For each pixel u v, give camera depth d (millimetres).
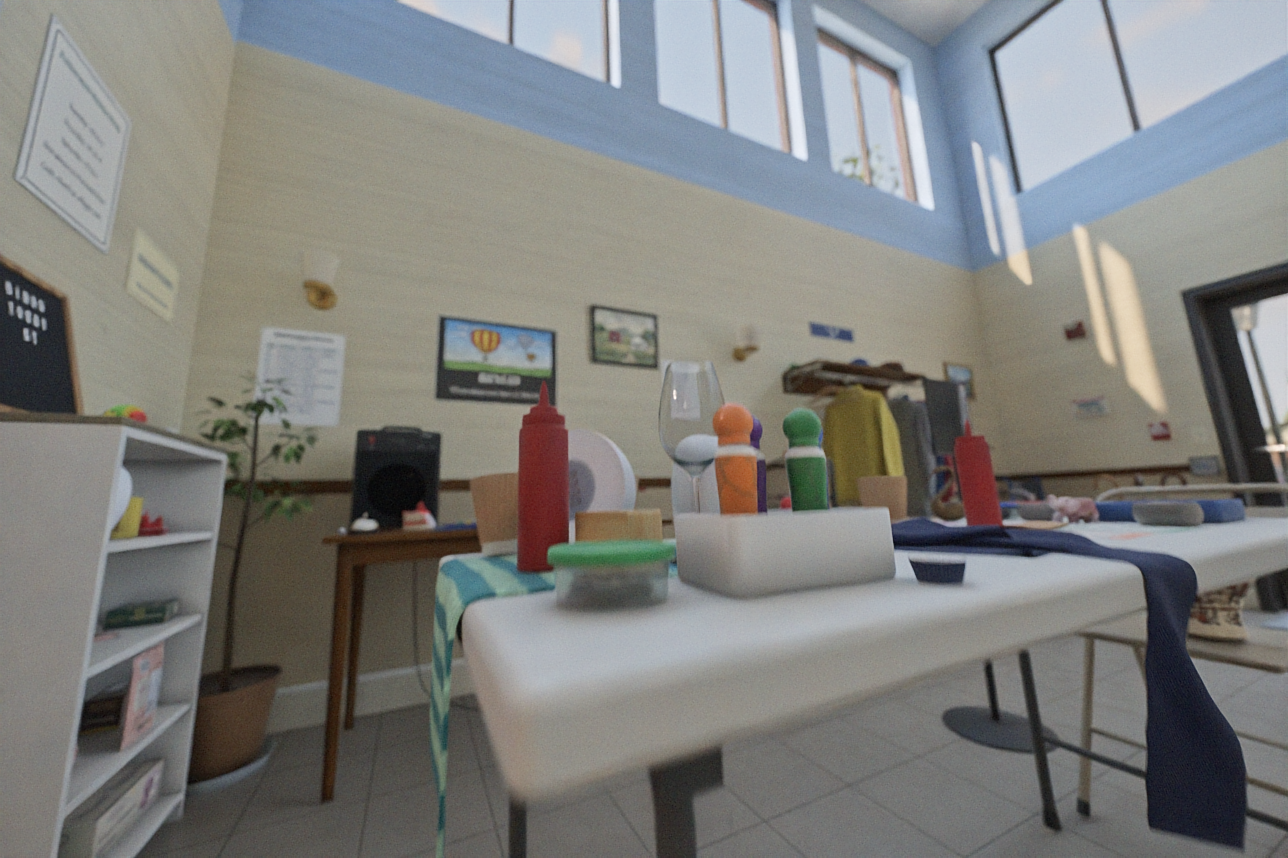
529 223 2547
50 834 795
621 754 193
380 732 1696
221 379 1844
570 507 606
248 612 1757
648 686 204
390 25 2399
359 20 2333
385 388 2094
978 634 306
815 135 3804
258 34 2120
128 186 1388
